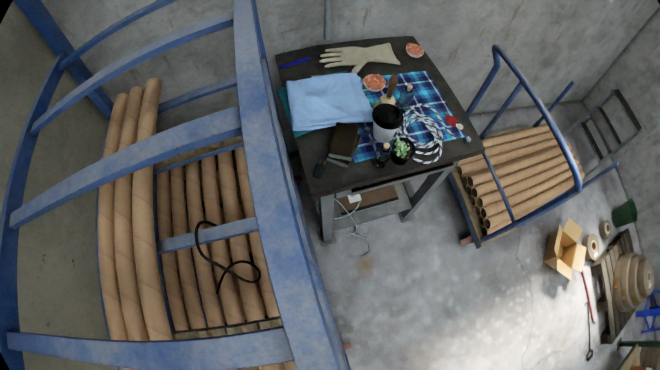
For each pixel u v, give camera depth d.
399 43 0.955
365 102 0.805
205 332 0.449
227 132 0.258
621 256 1.226
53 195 0.222
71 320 0.401
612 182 1.680
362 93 0.822
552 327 1.230
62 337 0.153
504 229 1.051
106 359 0.157
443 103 0.841
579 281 1.340
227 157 0.933
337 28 0.909
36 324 0.263
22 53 0.280
